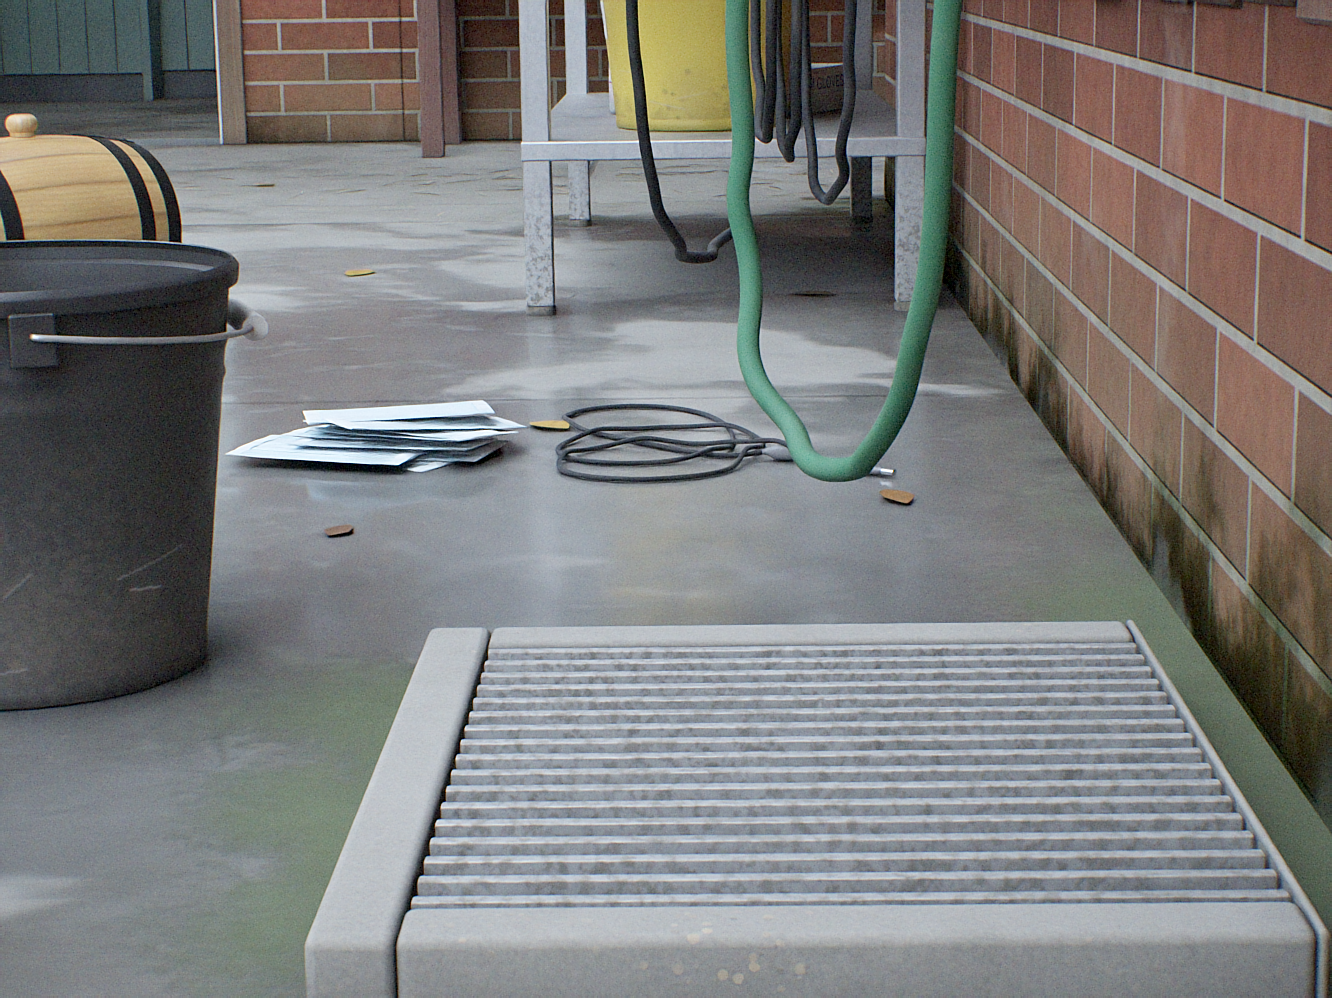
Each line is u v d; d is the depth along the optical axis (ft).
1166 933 3.612
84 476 5.202
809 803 4.188
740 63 6.357
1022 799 4.191
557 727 4.614
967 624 5.242
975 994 3.628
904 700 4.766
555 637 5.190
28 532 5.190
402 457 7.684
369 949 3.629
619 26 11.151
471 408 7.967
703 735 4.609
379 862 3.927
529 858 3.953
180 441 5.363
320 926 3.673
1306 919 3.667
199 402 5.407
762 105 9.471
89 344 5.126
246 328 5.471
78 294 5.069
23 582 5.220
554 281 10.899
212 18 27.207
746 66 6.366
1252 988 3.620
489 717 4.697
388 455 7.720
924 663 5.016
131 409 5.228
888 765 4.437
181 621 5.497
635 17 7.933
